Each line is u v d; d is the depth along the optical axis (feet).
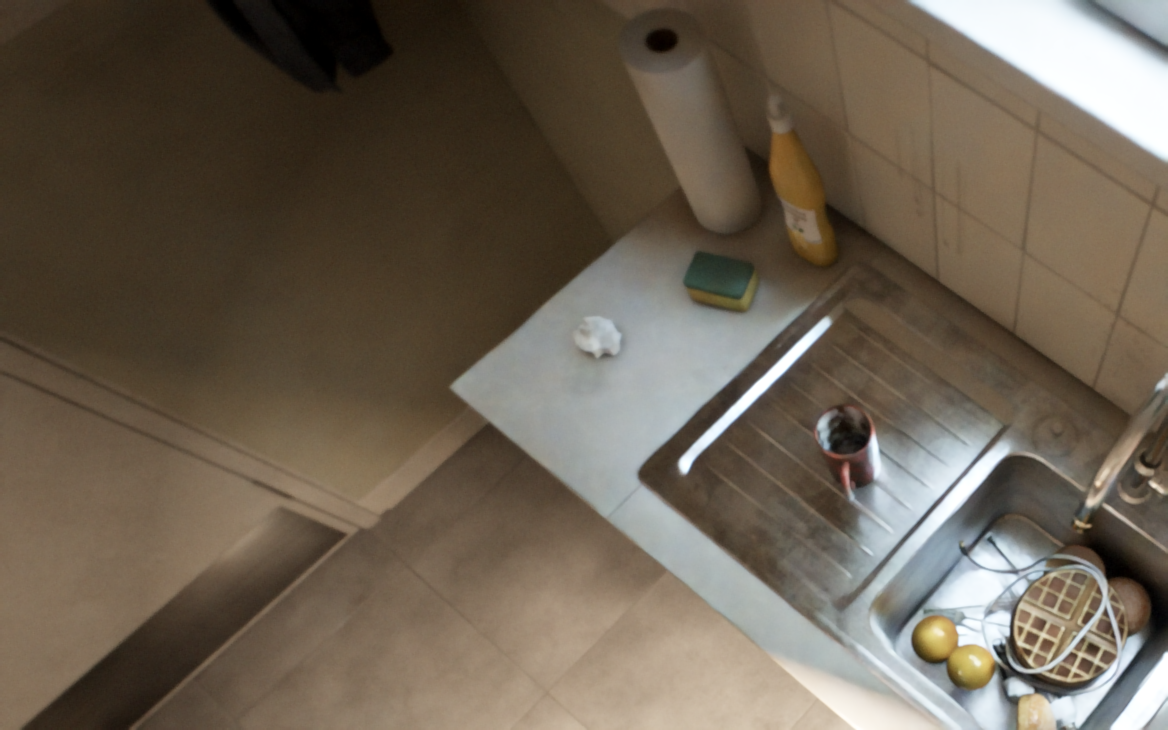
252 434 4.925
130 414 4.293
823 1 2.339
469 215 5.133
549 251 5.795
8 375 3.818
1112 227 2.291
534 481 6.207
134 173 3.703
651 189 4.645
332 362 5.036
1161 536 2.925
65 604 4.696
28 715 4.944
